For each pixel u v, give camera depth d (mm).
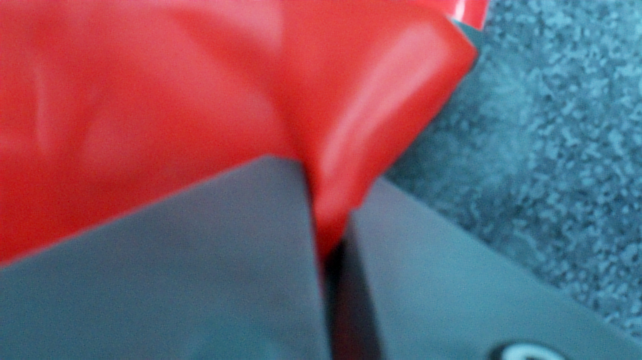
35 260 76
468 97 186
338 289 105
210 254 85
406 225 104
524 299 94
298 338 75
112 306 73
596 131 190
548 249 185
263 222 94
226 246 87
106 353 67
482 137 186
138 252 82
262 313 78
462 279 94
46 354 65
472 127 185
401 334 80
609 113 192
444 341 81
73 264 77
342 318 99
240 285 81
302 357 73
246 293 80
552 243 185
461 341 82
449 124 185
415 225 104
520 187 186
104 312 71
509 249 183
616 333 92
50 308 70
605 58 193
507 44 189
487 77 187
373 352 80
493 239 183
